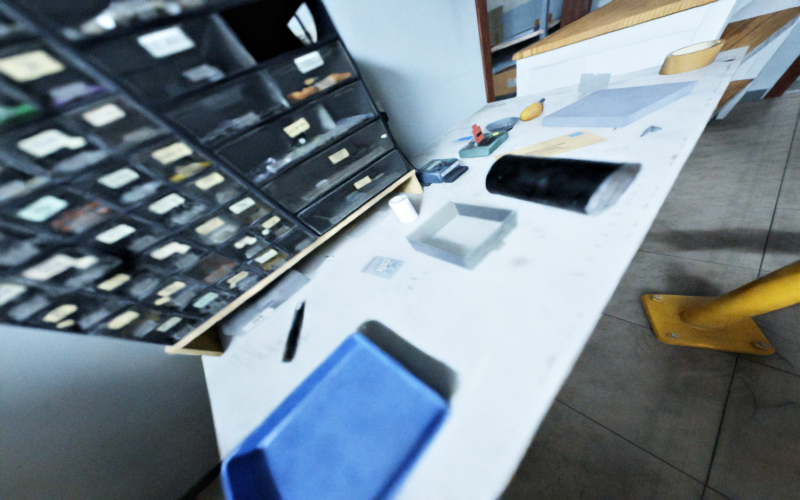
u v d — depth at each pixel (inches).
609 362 29.06
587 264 11.81
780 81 51.20
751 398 23.06
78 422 21.45
